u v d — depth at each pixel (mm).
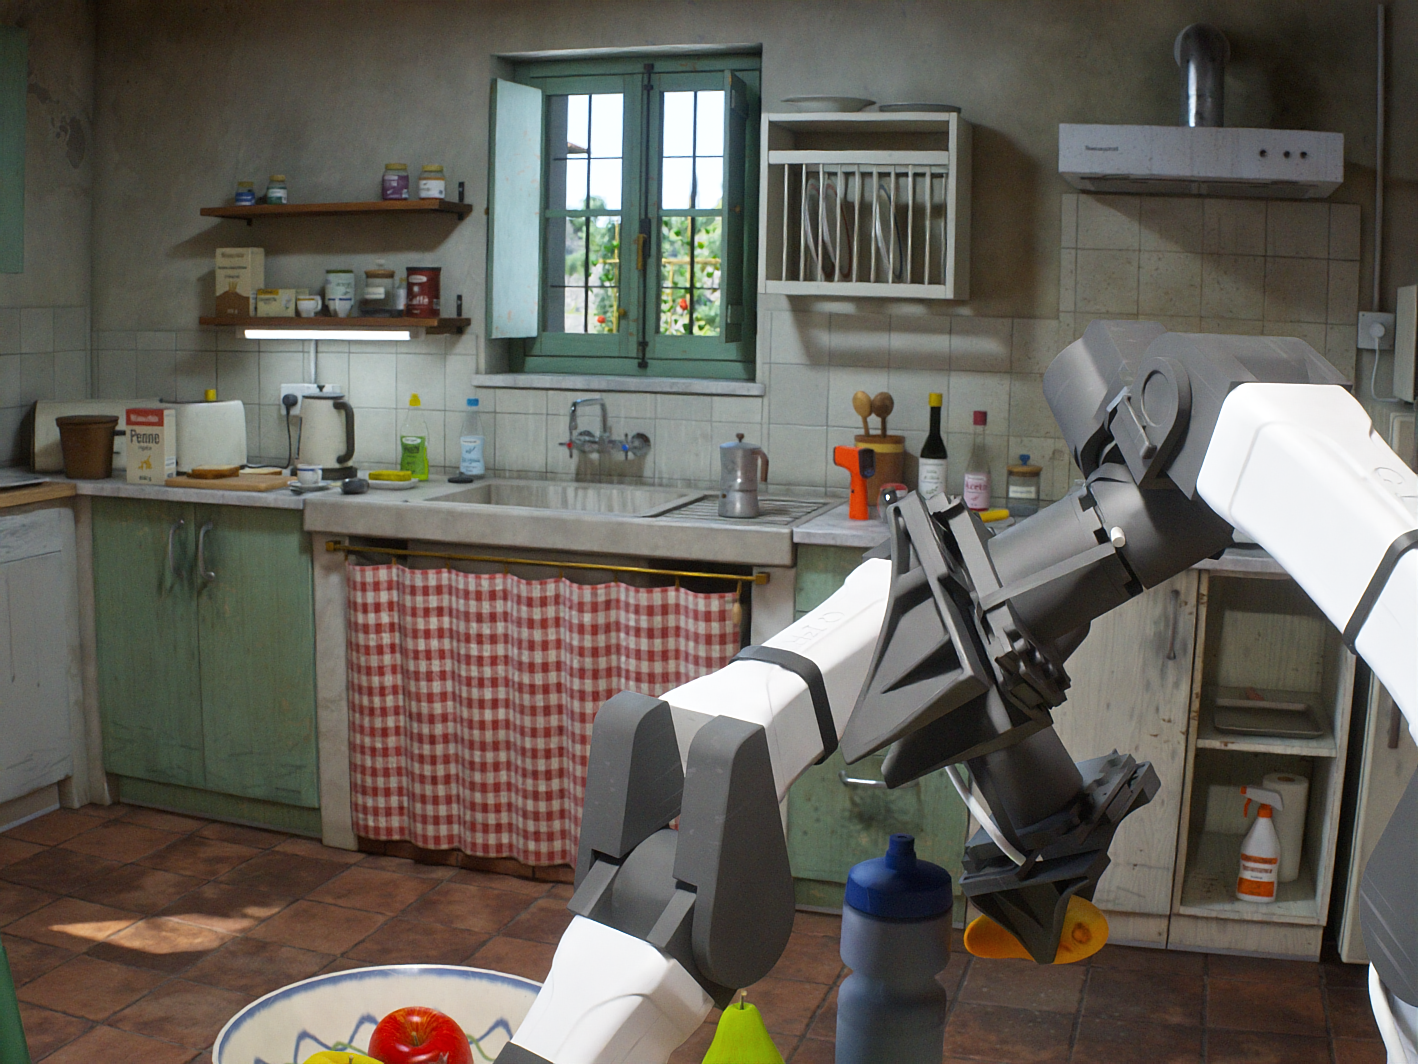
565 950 727
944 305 3799
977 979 3160
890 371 3851
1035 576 709
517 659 3581
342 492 3798
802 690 765
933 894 992
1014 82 3680
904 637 740
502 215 4053
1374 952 516
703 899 704
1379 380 3496
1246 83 3510
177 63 4395
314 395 4055
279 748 3864
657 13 3933
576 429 3824
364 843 3843
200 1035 2795
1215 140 3131
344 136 4250
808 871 3465
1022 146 3694
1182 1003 3016
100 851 3739
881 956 992
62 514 3946
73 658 4016
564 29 4015
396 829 3791
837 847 3438
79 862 3654
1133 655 3188
